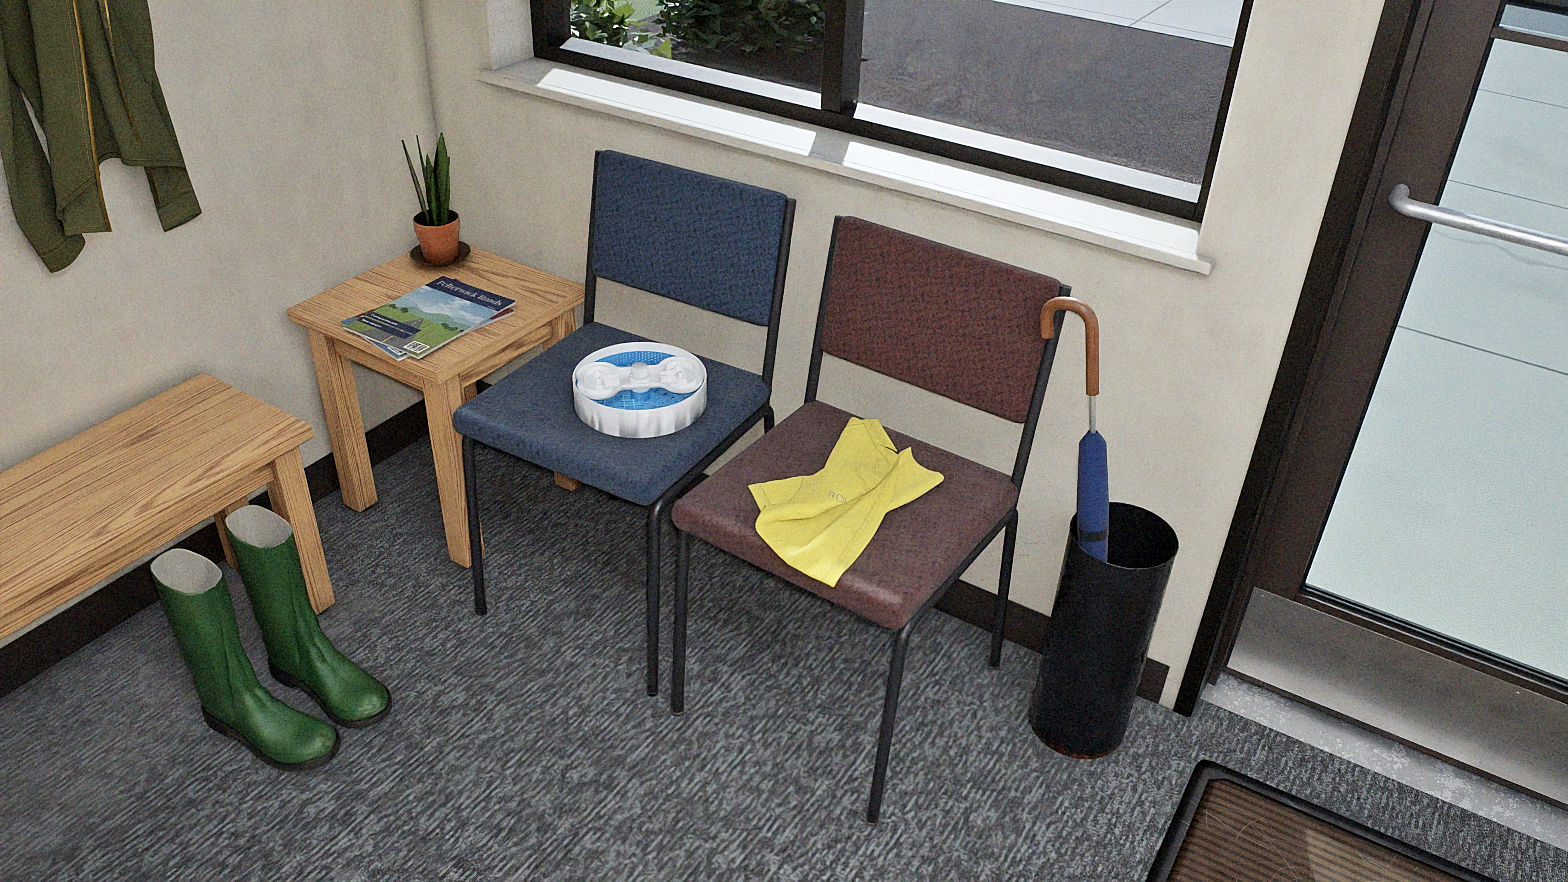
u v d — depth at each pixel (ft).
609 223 7.781
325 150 8.080
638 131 7.787
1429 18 5.398
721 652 7.897
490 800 6.836
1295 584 7.233
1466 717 6.999
